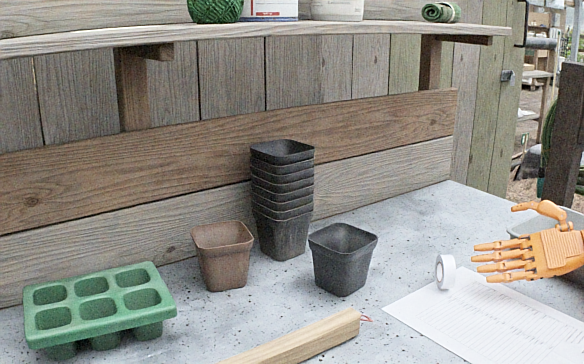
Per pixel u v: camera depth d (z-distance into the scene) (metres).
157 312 0.615
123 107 0.743
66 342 0.567
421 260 0.858
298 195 0.822
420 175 1.187
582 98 1.355
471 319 0.679
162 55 0.600
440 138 1.195
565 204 1.495
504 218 1.022
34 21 0.614
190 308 0.724
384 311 0.712
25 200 0.675
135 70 0.734
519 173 3.679
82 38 0.518
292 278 0.809
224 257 0.742
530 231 0.903
